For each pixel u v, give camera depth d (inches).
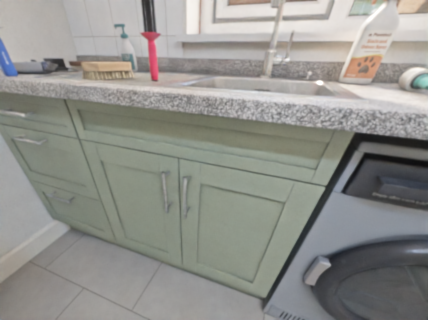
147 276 41.33
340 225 19.67
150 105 17.86
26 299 37.02
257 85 28.78
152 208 30.23
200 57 34.78
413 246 17.08
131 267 43.02
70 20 39.38
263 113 14.73
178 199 26.44
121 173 28.23
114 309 35.85
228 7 35.29
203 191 24.35
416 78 19.35
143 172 26.41
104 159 27.43
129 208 32.58
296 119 14.15
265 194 20.92
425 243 16.80
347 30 30.71
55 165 33.51
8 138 33.63
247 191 21.56
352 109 12.66
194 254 32.64
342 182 17.39
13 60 33.47
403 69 26.06
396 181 15.04
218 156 20.42
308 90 26.79
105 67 24.25
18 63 27.70
